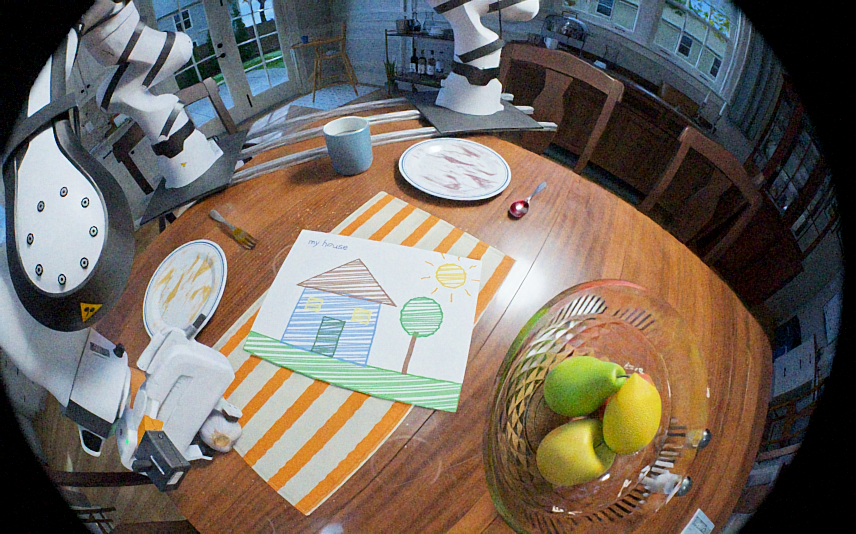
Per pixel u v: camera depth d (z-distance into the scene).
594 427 0.172
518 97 1.540
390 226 0.400
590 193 0.463
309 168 0.489
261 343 0.297
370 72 2.561
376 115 0.576
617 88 0.482
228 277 0.352
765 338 0.239
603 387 0.170
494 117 0.571
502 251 0.378
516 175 0.478
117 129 0.809
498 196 0.442
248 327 0.310
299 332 0.307
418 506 0.199
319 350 0.295
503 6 0.309
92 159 0.054
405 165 0.460
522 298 0.338
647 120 1.041
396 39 2.000
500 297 0.339
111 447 0.517
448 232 0.395
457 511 0.194
